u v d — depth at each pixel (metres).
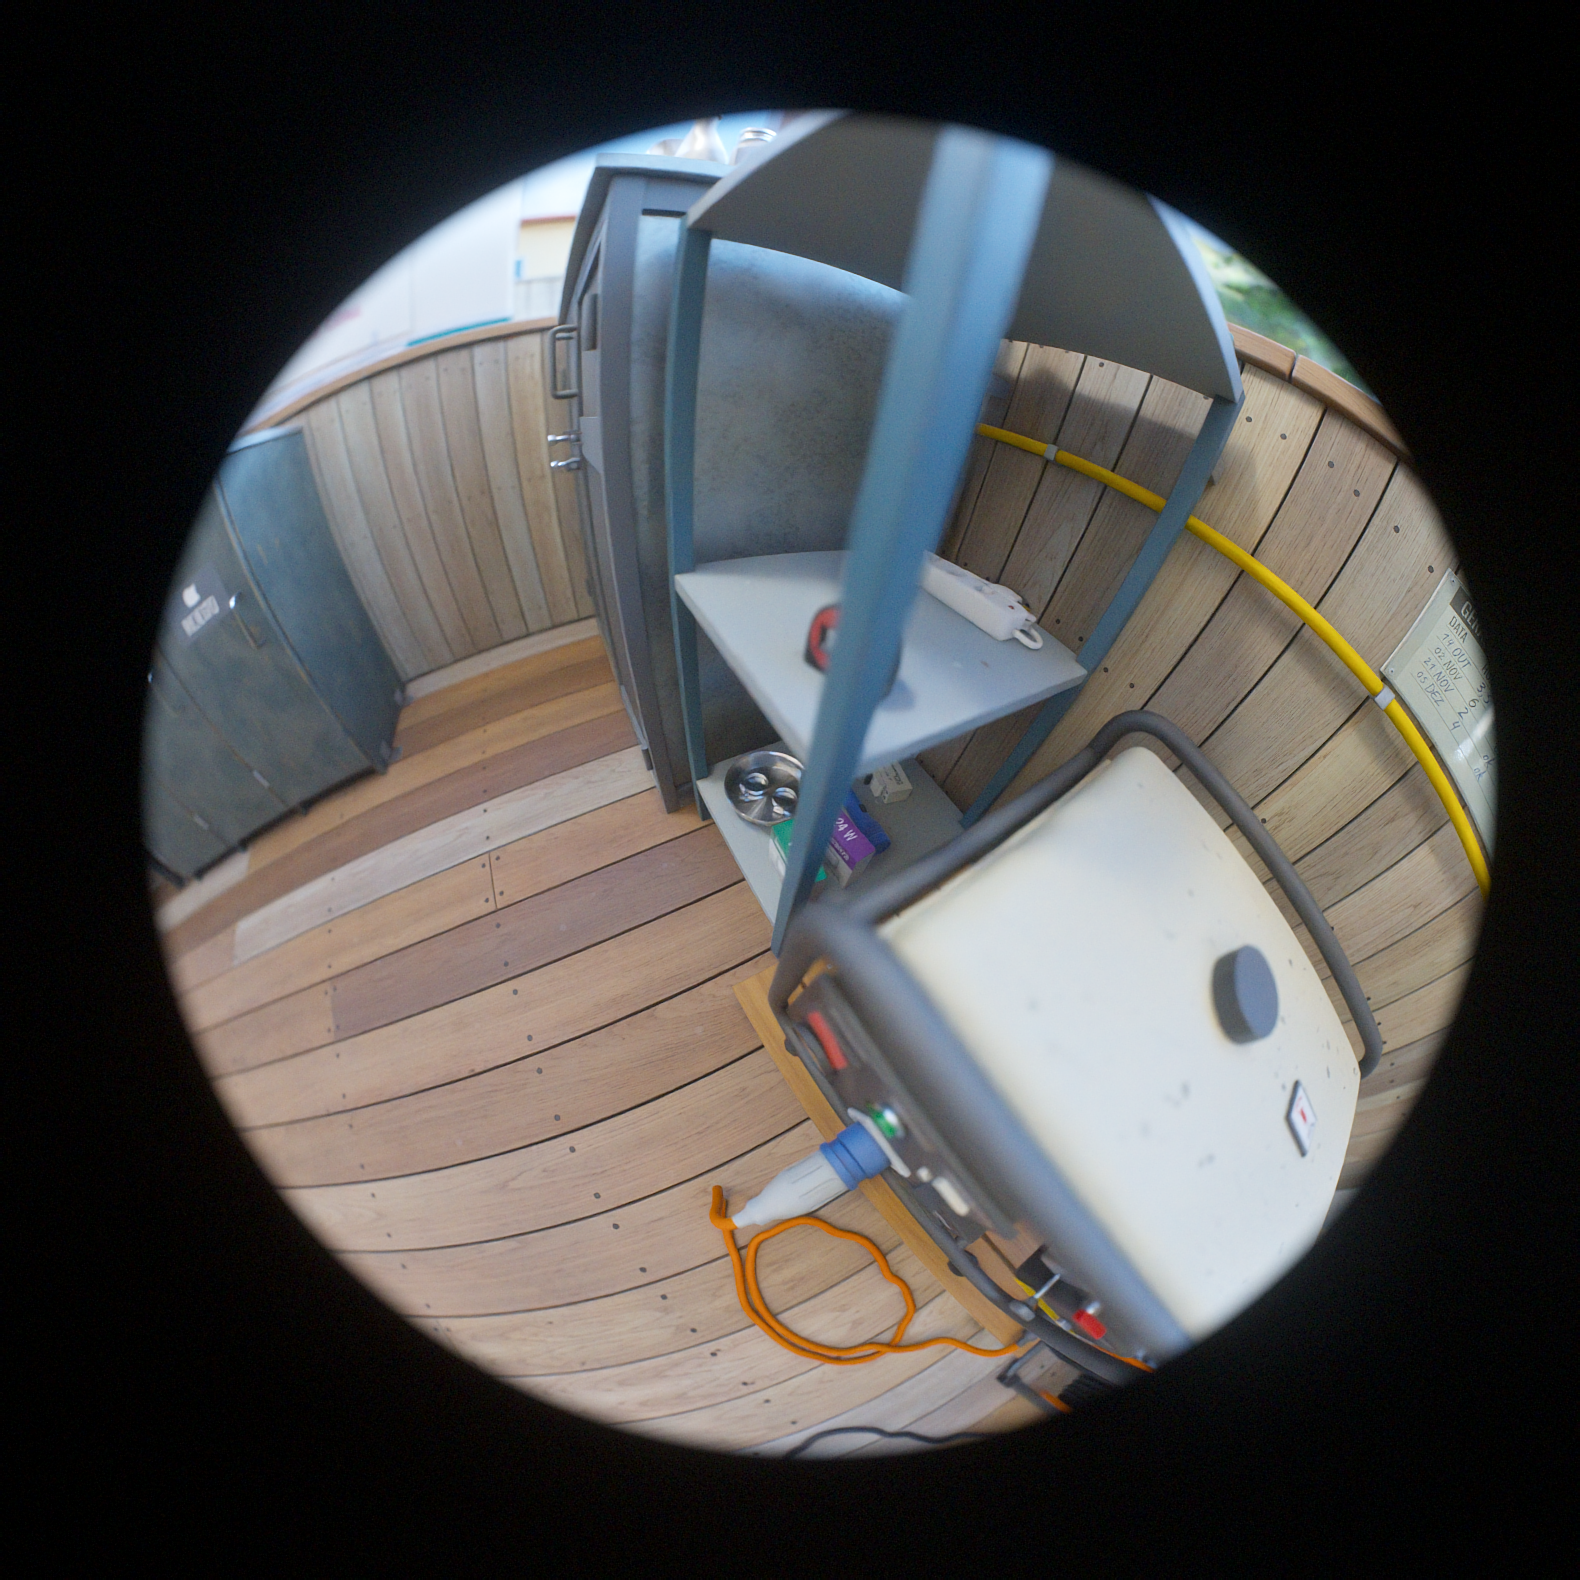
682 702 0.555
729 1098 0.492
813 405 0.345
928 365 0.080
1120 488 0.303
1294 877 0.210
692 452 0.290
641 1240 0.313
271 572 0.241
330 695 0.480
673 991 0.584
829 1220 0.382
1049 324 0.190
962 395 0.089
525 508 0.807
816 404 0.346
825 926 0.162
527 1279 0.203
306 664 0.391
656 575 0.431
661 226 0.111
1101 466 0.325
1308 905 0.195
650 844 0.743
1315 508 0.138
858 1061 0.240
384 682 0.740
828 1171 0.272
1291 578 0.197
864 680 0.188
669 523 0.344
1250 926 0.196
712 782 0.688
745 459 0.369
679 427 0.264
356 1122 0.245
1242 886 0.221
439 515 0.645
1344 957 0.155
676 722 0.640
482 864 0.636
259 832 0.442
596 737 0.885
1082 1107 0.123
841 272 0.207
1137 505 0.315
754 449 0.364
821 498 0.460
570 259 0.166
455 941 0.531
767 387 0.306
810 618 0.359
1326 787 0.221
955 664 0.350
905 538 0.131
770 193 0.070
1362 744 0.171
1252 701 0.285
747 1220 0.238
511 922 0.586
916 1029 0.125
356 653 0.595
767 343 0.261
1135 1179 0.096
